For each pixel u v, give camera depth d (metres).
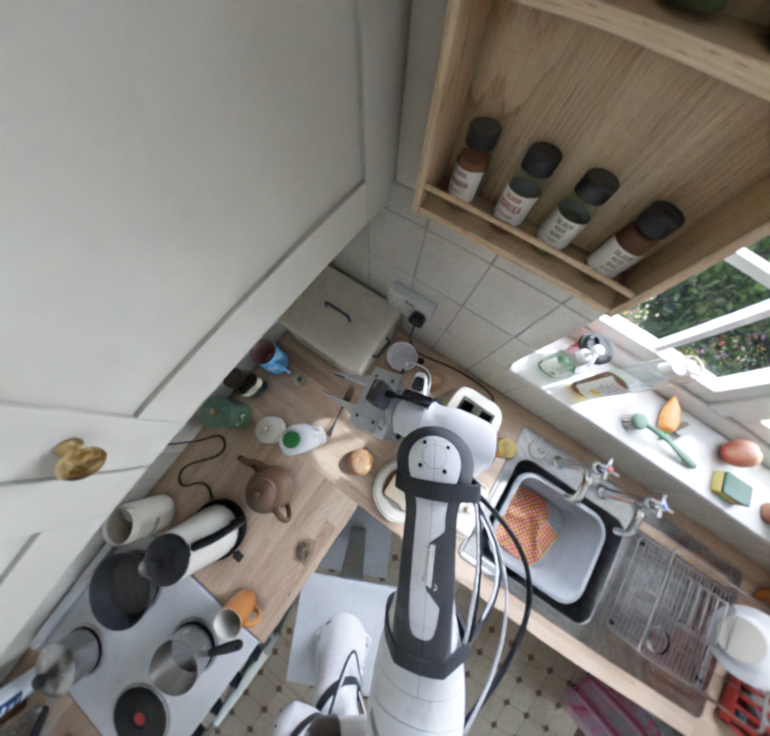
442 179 0.356
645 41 0.127
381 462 0.765
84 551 0.619
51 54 0.083
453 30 0.177
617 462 0.716
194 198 0.170
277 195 0.228
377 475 0.735
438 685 0.204
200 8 0.110
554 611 0.634
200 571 0.673
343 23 0.174
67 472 0.164
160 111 0.126
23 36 0.075
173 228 0.170
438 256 0.499
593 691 1.138
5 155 0.089
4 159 0.089
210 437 0.778
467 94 0.260
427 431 0.304
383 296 0.781
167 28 0.106
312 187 0.258
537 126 0.247
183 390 0.261
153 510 0.648
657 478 0.644
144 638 0.615
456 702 0.207
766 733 0.510
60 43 0.083
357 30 0.186
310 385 0.840
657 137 0.198
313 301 0.747
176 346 0.230
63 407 0.169
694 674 0.557
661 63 0.163
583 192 0.235
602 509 0.719
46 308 0.132
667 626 0.613
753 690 0.507
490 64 0.227
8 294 0.114
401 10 0.198
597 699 1.095
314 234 0.296
